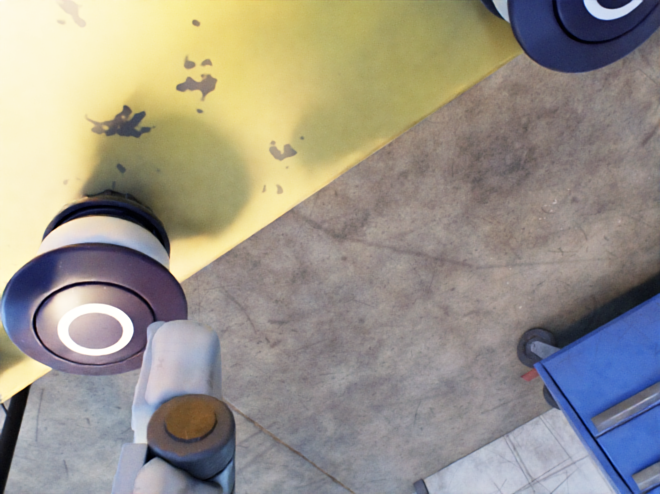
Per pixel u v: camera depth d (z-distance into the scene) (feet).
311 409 5.683
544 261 5.180
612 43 0.348
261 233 4.282
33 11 0.386
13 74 0.406
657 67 4.213
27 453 5.119
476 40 0.471
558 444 6.414
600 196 4.859
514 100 4.100
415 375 5.742
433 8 0.447
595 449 4.483
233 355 4.981
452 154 4.254
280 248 4.406
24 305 0.365
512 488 6.377
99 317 0.373
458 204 4.553
